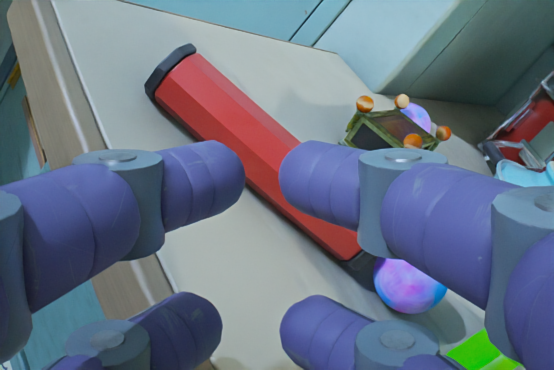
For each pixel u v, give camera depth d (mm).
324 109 357
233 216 200
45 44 215
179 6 680
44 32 220
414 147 285
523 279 52
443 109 586
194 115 217
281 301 174
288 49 415
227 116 216
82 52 227
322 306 114
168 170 100
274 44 404
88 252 72
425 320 214
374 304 204
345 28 511
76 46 227
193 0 664
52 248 65
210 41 330
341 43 510
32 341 229
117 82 226
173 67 222
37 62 216
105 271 156
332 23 525
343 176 102
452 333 217
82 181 80
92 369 83
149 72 251
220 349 139
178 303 114
